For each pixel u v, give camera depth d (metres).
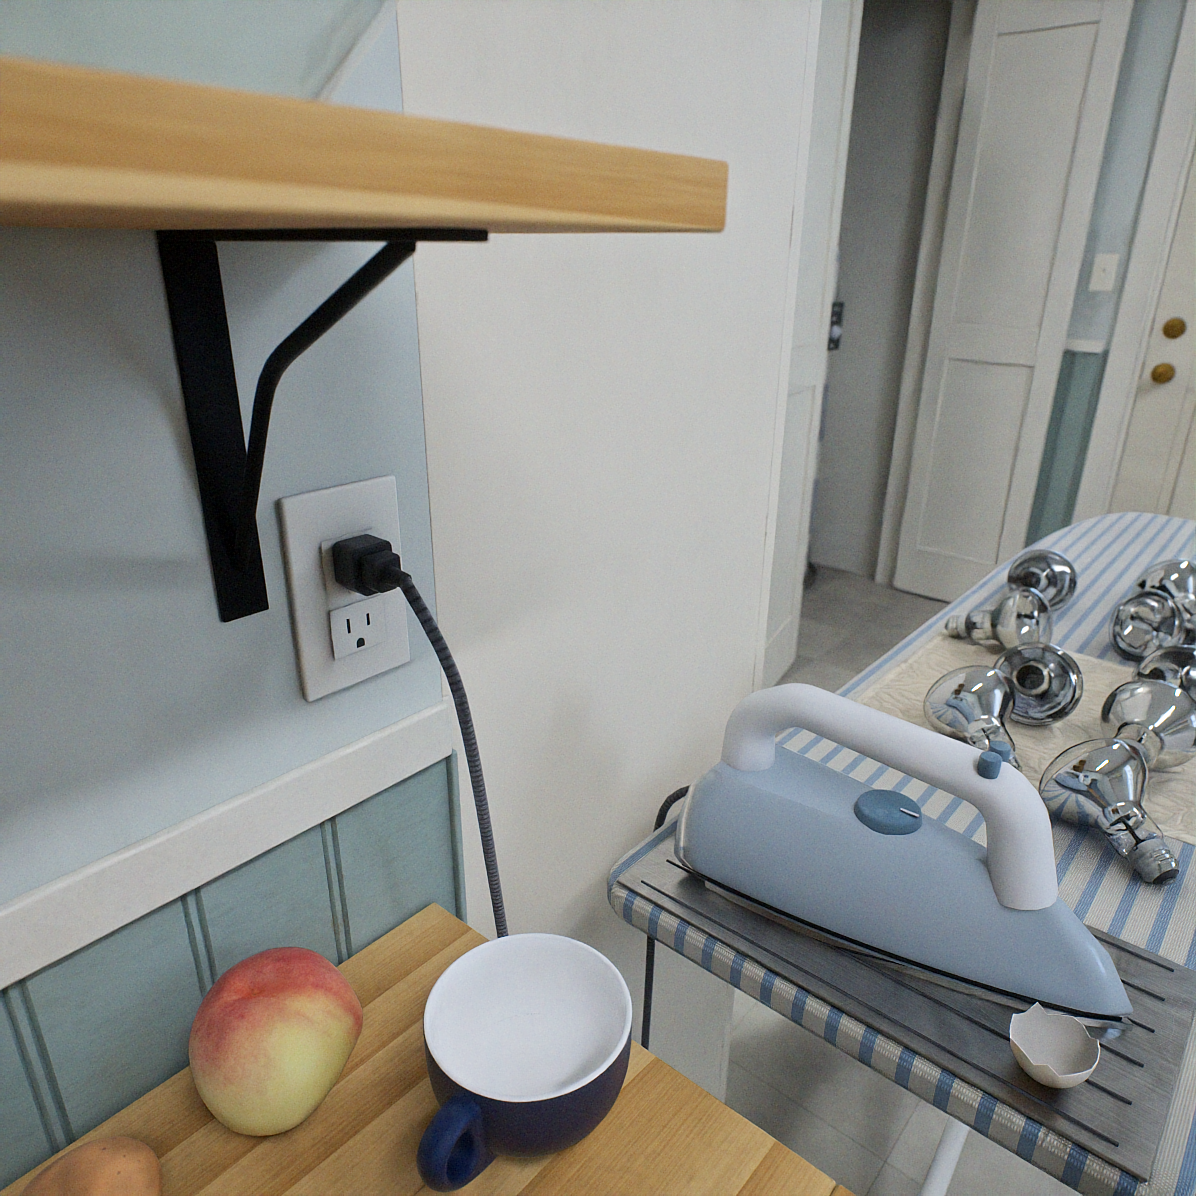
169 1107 0.452
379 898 0.561
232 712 0.446
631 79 0.551
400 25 0.424
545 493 0.587
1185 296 2.756
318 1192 0.412
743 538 0.809
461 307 0.495
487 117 0.476
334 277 0.428
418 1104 0.455
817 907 0.558
